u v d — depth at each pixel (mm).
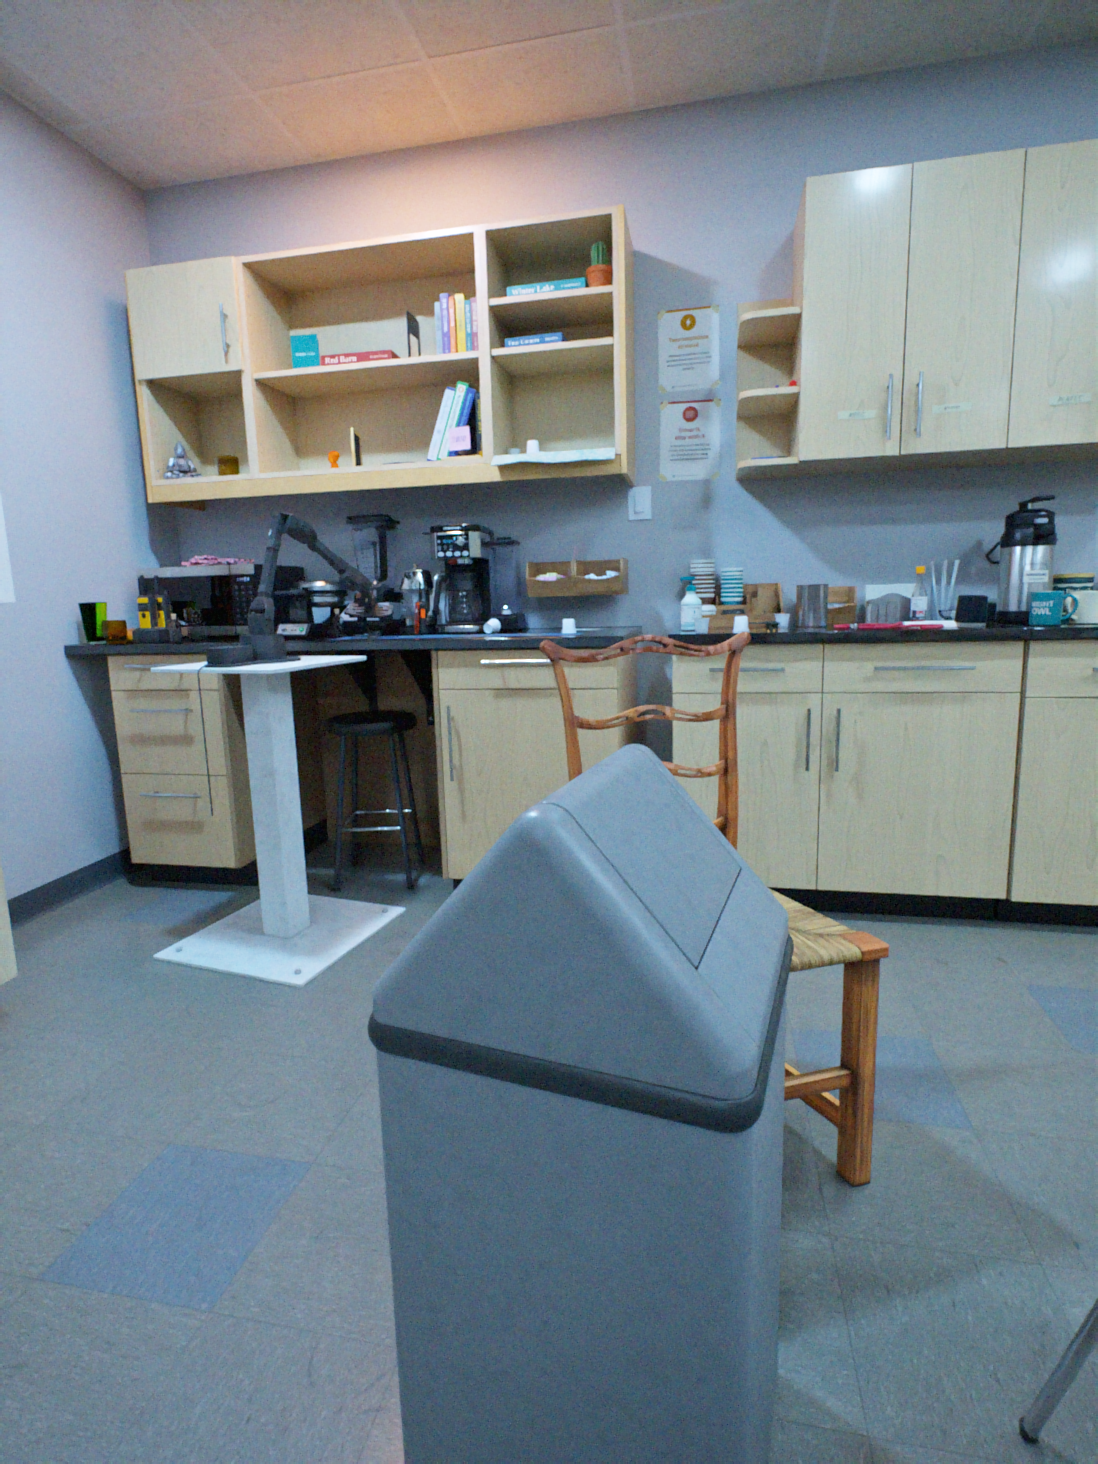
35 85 2452
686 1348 665
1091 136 2410
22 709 2549
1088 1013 1846
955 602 2706
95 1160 1447
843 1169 1345
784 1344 1056
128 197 3001
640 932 633
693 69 2464
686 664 2349
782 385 2698
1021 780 2202
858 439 2385
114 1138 1506
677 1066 626
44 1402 1007
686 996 623
